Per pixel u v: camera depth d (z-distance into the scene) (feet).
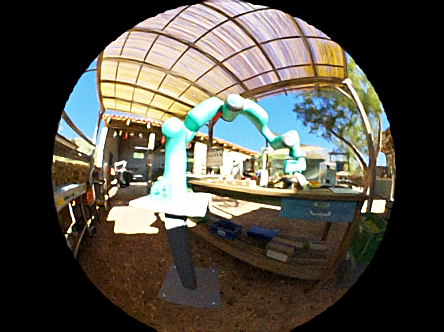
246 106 1.604
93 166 2.791
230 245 2.899
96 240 1.380
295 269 1.421
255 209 8.690
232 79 4.647
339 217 0.918
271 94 5.331
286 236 3.069
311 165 7.938
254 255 2.337
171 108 7.600
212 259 2.956
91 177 2.678
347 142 5.848
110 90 2.809
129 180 22.193
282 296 1.018
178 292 1.268
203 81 4.855
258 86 4.935
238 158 26.750
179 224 1.510
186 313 0.622
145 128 11.359
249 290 1.530
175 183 1.489
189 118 1.578
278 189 1.916
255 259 2.159
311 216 1.303
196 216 5.142
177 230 1.507
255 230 3.521
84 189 1.665
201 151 19.050
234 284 1.815
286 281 1.535
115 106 4.810
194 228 3.900
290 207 1.585
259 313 0.645
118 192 9.478
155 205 1.189
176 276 1.856
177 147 1.468
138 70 2.624
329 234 2.993
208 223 4.478
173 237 1.500
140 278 1.237
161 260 2.394
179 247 1.505
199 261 2.782
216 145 21.855
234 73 4.152
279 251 1.965
